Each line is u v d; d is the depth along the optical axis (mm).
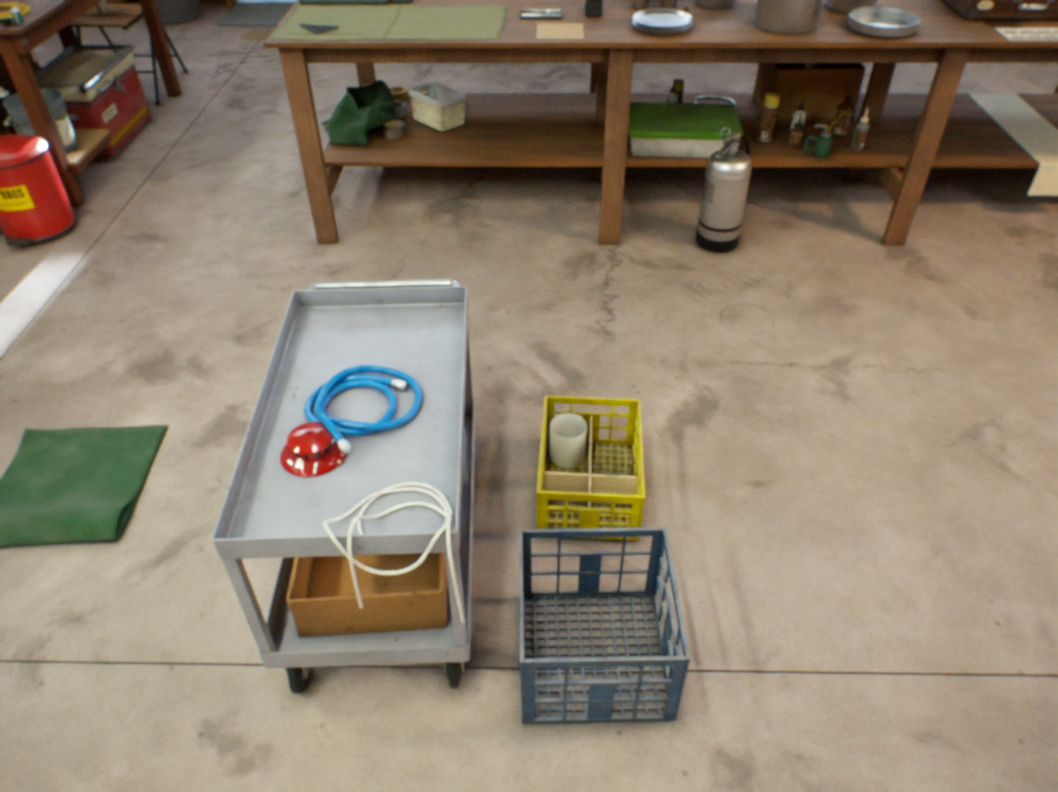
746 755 1836
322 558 2035
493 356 2935
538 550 2275
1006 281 3279
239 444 2602
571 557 2256
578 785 1788
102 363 2919
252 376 2859
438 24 3057
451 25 3049
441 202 3813
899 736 1867
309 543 1536
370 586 1971
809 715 1906
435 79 5007
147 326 3087
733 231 3394
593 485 2344
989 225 3617
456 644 1785
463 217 3704
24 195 3405
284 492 1682
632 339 3005
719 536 2308
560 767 1818
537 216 3706
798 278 3306
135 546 2295
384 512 1630
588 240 3543
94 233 3618
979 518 2351
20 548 2293
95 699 1948
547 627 2080
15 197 3396
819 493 2428
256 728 1891
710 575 2207
